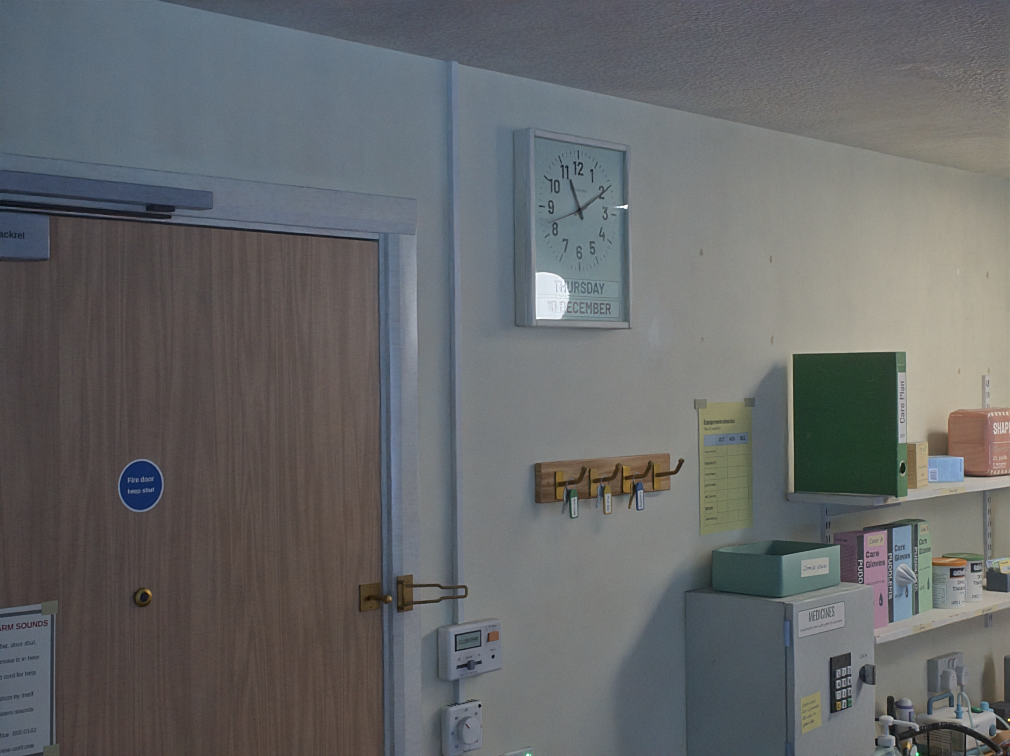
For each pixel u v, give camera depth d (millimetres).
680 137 3078
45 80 2009
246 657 2249
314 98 2356
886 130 3361
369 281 2439
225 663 2220
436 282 2552
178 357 2163
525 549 2715
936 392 3907
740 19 2296
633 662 2947
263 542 2274
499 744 2659
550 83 2777
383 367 2460
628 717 2934
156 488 2133
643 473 2872
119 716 2086
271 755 2282
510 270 2691
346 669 2395
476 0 2162
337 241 2389
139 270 2116
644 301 2983
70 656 2030
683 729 3068
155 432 2133
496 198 2665
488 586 2641
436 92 2556
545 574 2755
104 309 2073
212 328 2208
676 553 3056
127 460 2099
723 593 3036
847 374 3257
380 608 2451
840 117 3184
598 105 2881
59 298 2022
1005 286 4223
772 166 3334
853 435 3249
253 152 2266
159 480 2137
